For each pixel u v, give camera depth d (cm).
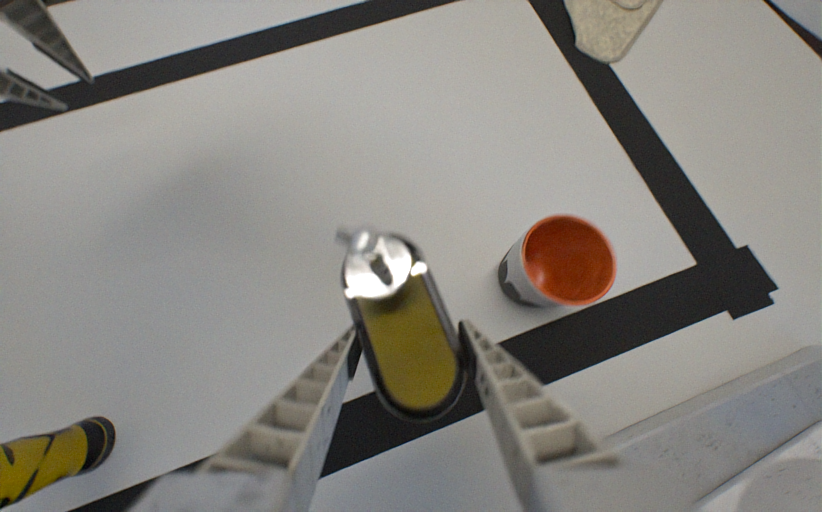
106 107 29.0
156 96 29.3
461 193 25.8
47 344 22.6
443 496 19.5
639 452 18.6
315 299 23.3
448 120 28.1
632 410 20.8
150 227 25.3
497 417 8.3
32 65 30.7
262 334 22.6
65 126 28.4
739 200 25.3
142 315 23.1
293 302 23.3
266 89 29.4
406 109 28.5
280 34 31.5
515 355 21.9
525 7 32.2
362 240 7.1
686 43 30.5
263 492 5.2
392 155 27.0
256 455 7.2
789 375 19.8
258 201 25.8
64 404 21.3
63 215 25.7
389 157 27.0
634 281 23.4
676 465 18.4
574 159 26.7
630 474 5.5
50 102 17.0
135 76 30.1
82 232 25.2
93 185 26.5
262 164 26.9
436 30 31.4
